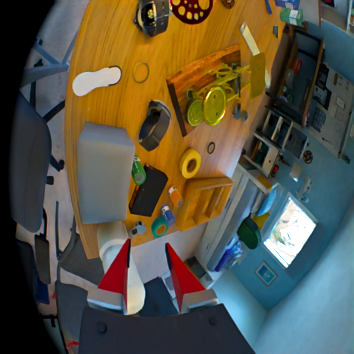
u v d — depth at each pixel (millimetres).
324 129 1810
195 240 2607
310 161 2086
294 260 2249
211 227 2504
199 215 475
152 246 1633
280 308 2123
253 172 2178
